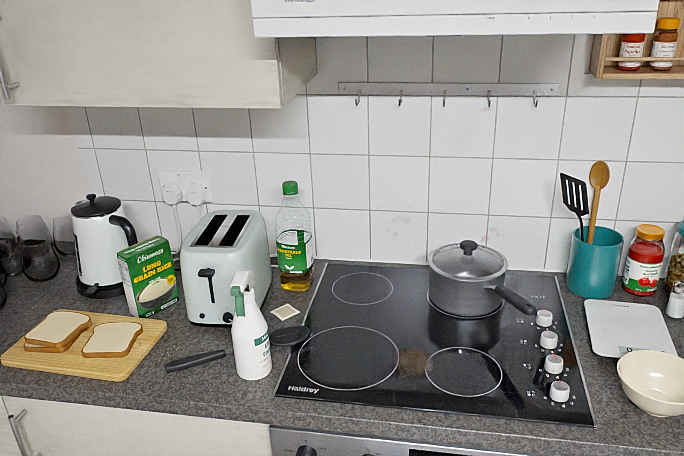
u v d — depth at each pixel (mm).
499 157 1443
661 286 1463
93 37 1153
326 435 1134
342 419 1107
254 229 1395
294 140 1518
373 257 1626
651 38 1275
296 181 1567
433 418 1095
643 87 1317
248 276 1132
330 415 1112
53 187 1723
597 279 1397
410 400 1130
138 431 1259
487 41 1333
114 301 1494
